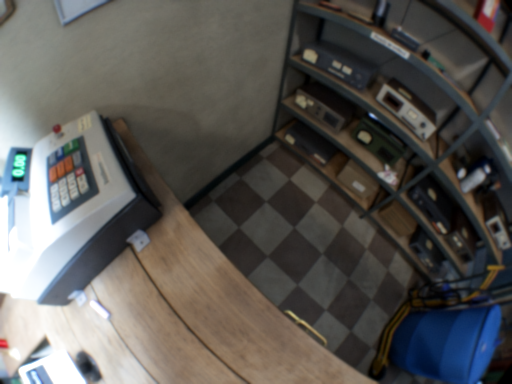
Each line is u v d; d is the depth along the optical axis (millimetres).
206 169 1216
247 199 1434
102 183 246
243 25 605
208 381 217
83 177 233
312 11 619
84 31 233
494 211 387
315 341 263
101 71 363
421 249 1002
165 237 352
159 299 291
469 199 529
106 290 282
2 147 176
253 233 1310
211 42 580
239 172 1546
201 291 307
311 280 1156
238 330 275
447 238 748
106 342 223
